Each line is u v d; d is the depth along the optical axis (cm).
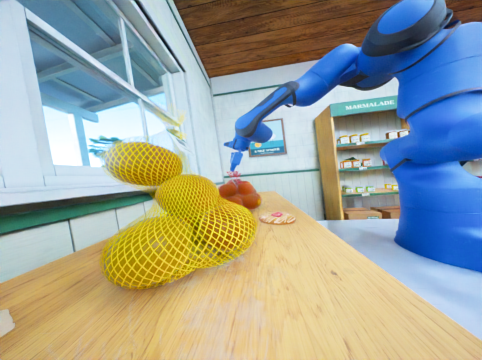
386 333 9.1
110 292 14.6
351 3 104.2
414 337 8.8
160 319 11.3
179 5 97.6
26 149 26.1
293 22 114.2
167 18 84.9
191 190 17.5
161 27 74.5
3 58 24.9
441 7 21.6
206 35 119.2
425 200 27.4
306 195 162.9
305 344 8.9
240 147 56.2
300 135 161.1
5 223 20.9
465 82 22.8
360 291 12.4
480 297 18.7
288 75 158.4
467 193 23.9
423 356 7.9
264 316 10.9
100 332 10.6
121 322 11.3
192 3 97.1
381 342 8.7
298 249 20.1
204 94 142.9
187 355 8.8
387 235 37.6
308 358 8.2
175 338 9.8
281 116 162.4
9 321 11.2
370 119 151.1
